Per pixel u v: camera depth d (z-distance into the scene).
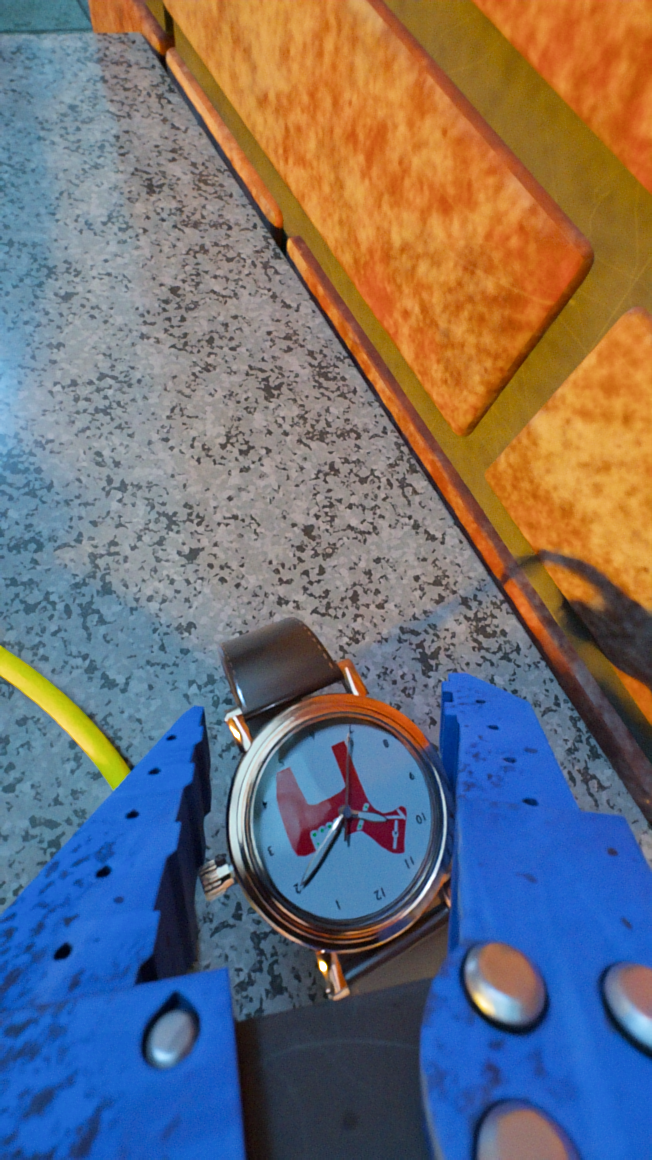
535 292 0.112
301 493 0.159
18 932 0.052
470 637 0.152
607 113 0.087
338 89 0.140
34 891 0.058
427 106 0.117
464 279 0.128
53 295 0.168
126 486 0.148
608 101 0.087
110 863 0.061
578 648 0.150
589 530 0.125
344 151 0.148
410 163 0.128
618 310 0.102
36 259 0.172
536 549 0.144
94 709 0.125
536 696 0.149
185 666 0.133
